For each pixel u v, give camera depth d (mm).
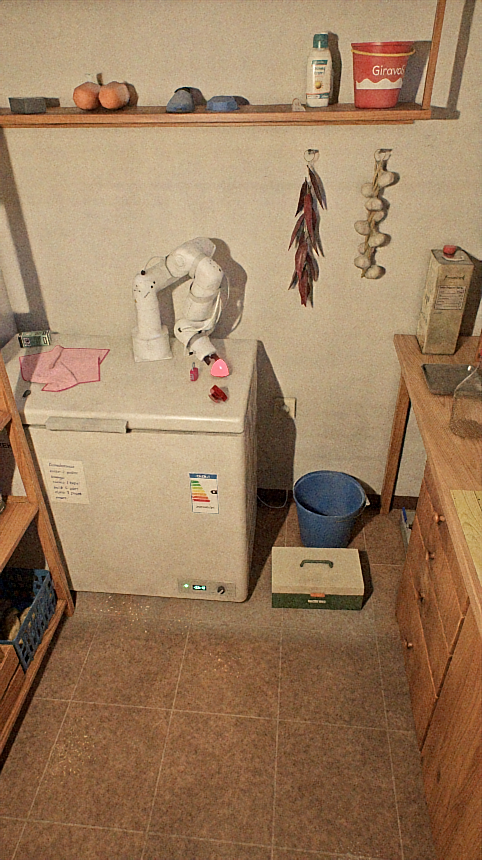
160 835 1480
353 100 1645
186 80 1660
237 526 1828
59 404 1670
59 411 1641
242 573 1961
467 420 1556
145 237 1934
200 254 1651
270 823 1498
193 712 1751
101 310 2107
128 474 1749
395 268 1907
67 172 1840
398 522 2433
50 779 1599
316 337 2080
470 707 1136
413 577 1683
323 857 1434
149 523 1861
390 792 1554
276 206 1833
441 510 1406
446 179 1737
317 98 1551
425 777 1461
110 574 2030
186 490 1762
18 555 2022
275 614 2047
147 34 1606
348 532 2214
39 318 2153
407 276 1918
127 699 1790
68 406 1659
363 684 1817
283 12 1546
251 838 1470
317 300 1999
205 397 1688
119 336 2066
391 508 2507
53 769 1621
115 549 1951
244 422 1613
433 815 1374
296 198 1813
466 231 1817
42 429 1682
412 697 1636
